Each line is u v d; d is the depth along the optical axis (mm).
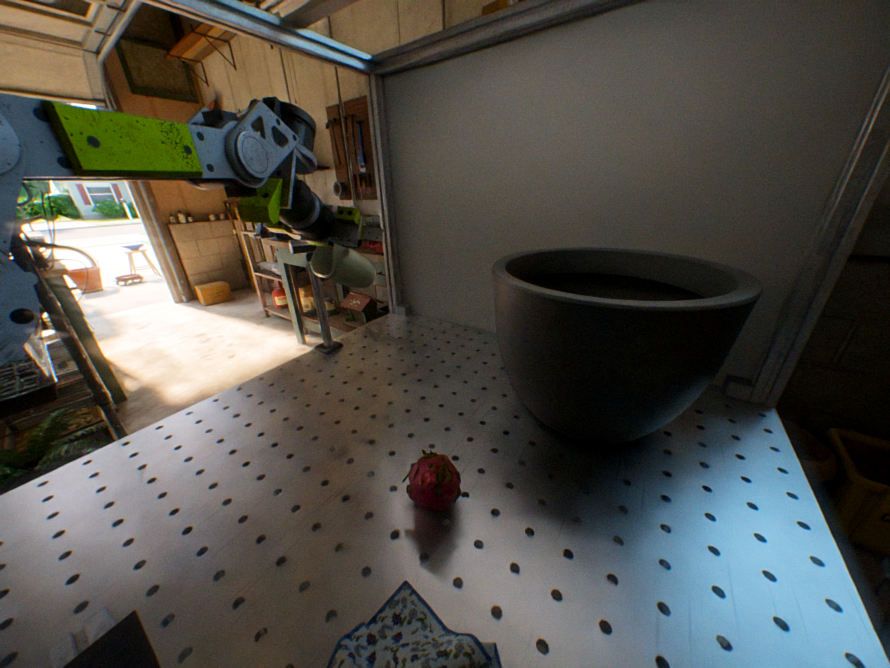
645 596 353
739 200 585
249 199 350
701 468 506
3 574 397
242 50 2925
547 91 695
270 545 418
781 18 490
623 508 454
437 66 812
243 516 458
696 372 418
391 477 510
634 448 548
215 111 288
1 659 323
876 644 311
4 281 166
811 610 337
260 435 618
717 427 588
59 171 183
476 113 797
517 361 527
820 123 503
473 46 735
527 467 519
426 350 907
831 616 332
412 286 1132
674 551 394
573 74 659
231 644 327
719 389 693
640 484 483
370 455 554
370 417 647
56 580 389
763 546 397
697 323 375
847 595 348
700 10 533
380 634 329
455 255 981
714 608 341
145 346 2777
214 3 577
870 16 447
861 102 475
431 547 408
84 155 190
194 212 3854
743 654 308
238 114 3100
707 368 423
